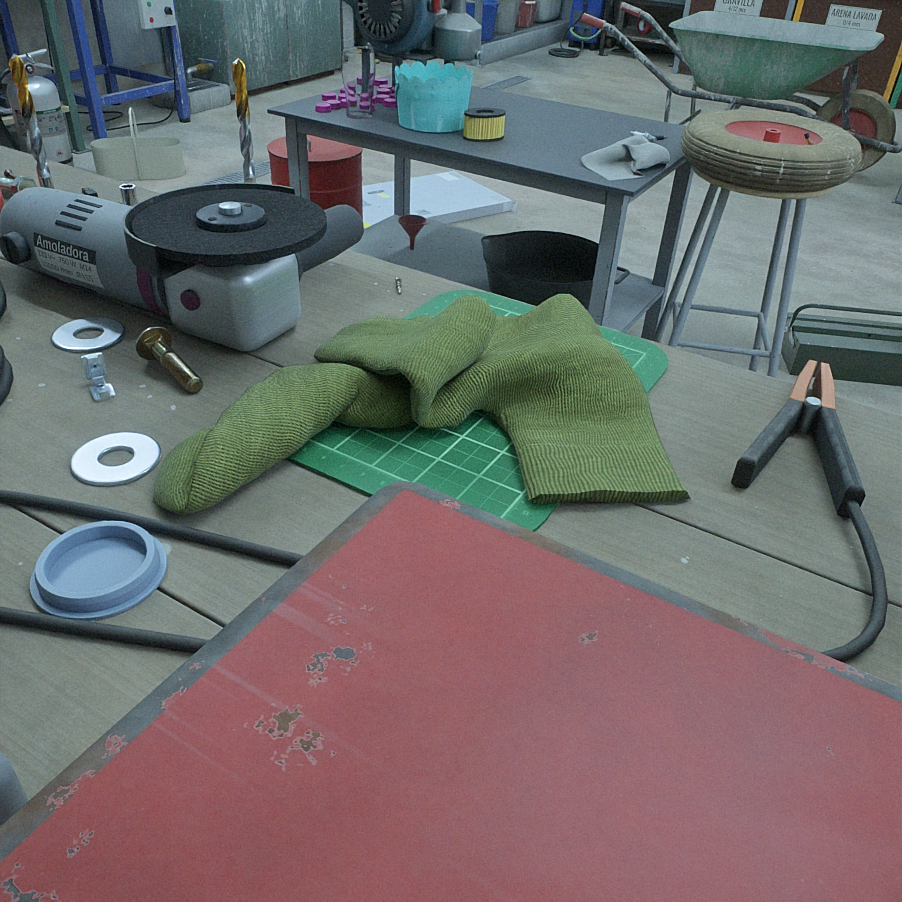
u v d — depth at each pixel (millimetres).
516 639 131
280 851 101
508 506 403
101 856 100
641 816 107
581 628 133
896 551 394
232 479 388
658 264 2290
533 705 121
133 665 318
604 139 1991
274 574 362
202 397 474
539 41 6223
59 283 585
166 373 493
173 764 110
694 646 131
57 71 3489
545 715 120
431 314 568
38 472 411
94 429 443
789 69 3666
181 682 122
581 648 130
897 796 112
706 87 3921
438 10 1961
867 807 110
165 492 386
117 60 4402
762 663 129
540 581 142
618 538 392
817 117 3826
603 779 112
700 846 105
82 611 335
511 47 5890
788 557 387
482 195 3345
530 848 103
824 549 392
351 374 441
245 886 98
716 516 409
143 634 323
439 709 119
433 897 98
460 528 152
